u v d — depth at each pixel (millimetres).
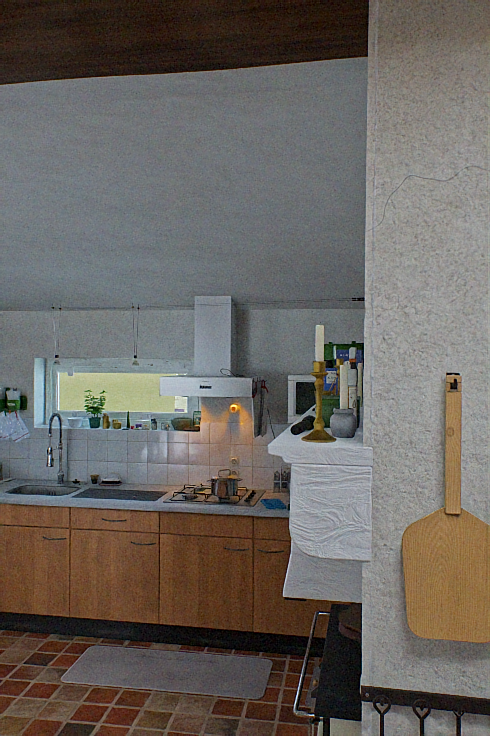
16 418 4921
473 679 1624
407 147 1628
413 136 1625
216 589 4183
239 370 4727
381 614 1661
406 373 1640
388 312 1645
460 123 1603
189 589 4215
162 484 4841
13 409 4932
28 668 3977
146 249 3927
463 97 1602
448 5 1605
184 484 4811
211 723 3396
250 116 2739
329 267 3992
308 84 2528
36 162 3155
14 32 1873
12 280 4493
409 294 1635
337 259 3887
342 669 2254
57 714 3478
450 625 1587
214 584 4184
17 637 4408
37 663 4040
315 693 2513
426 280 1626
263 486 4704
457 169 1607
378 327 1650
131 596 4288
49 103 2741
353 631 2501
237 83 2522
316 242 3709
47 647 4255
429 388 1630
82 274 4324
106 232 3761
